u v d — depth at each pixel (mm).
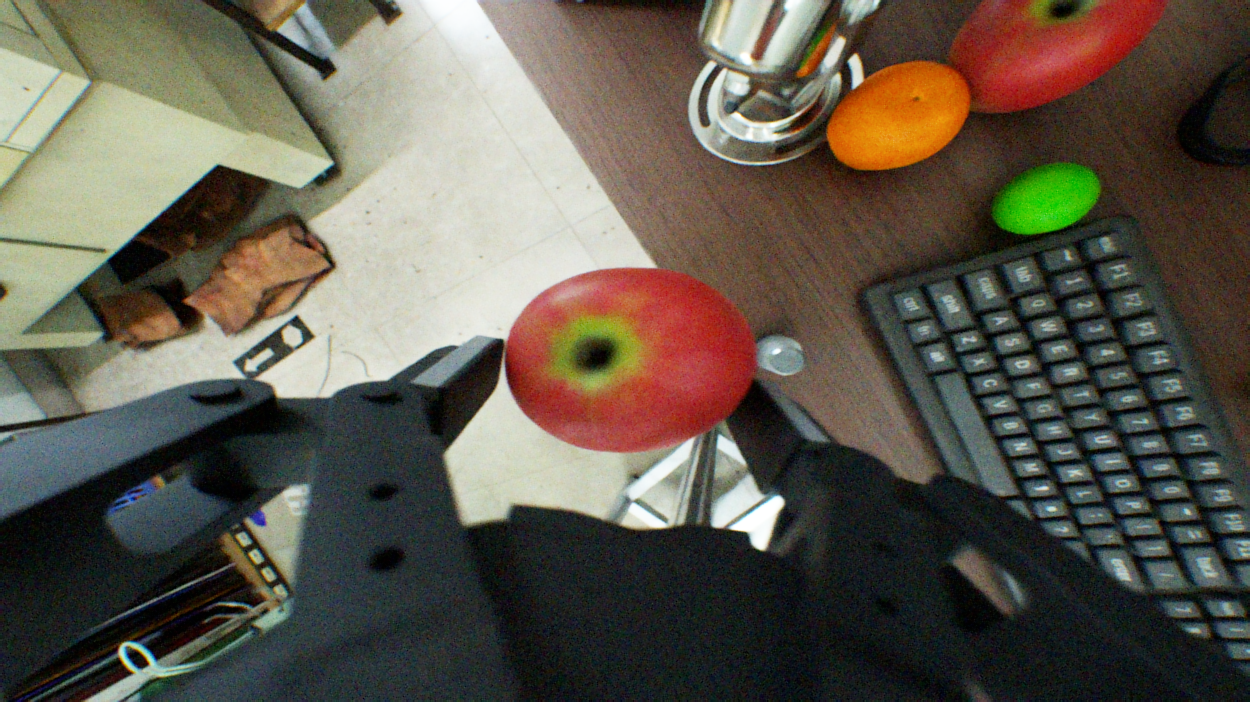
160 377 1593
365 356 1303
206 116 832
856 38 158
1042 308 202
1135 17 146
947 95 172
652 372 79
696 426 86
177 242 1264
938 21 208
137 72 755
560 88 263
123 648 1124
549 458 1200
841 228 238
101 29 743
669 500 1125
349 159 1170
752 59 157
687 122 247
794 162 237
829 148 231
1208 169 193
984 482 228
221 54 993
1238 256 196
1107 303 197
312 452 57
